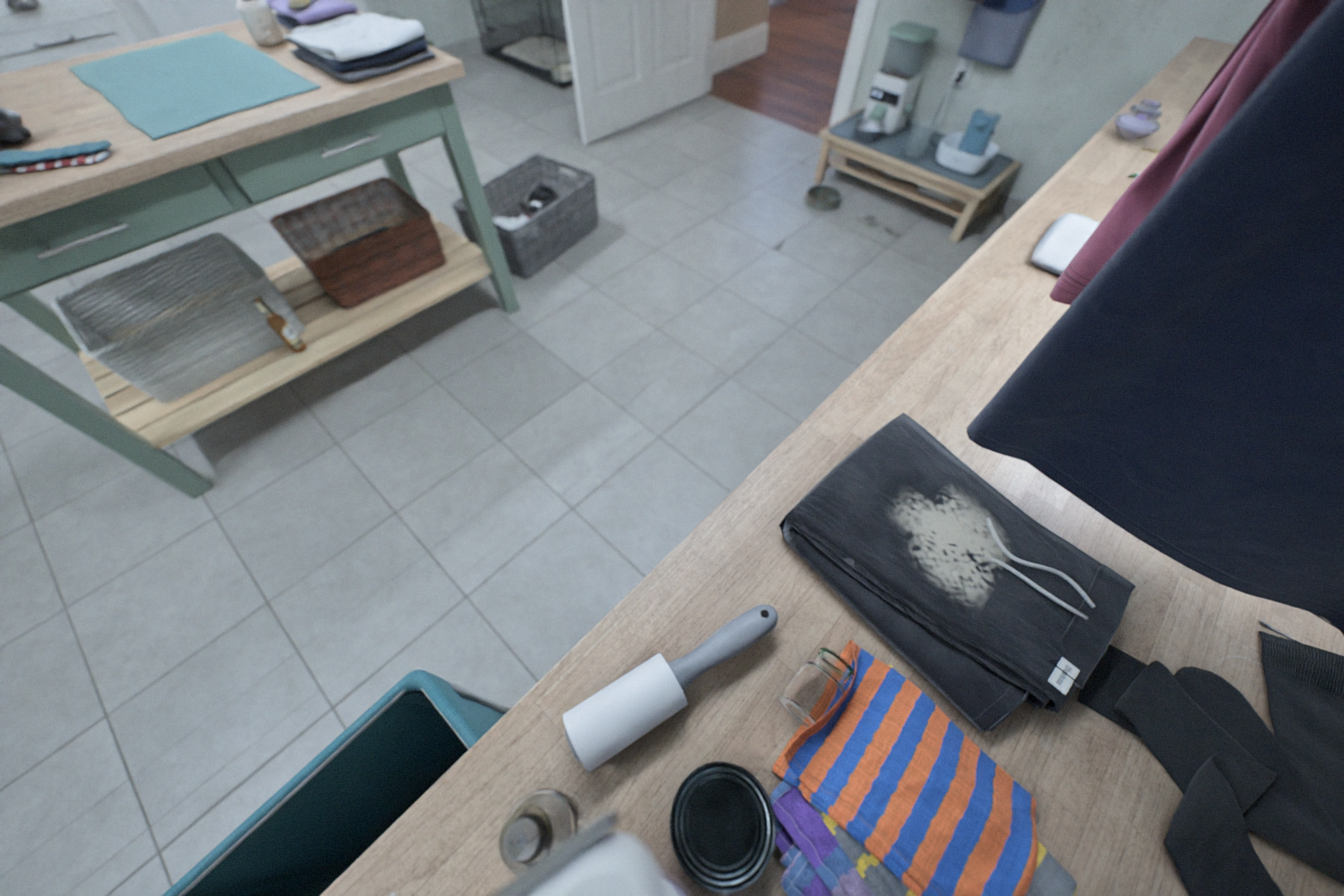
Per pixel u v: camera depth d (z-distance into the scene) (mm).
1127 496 486
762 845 391
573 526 1584
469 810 426
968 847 383
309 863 749
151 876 1096
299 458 1720
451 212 2591
